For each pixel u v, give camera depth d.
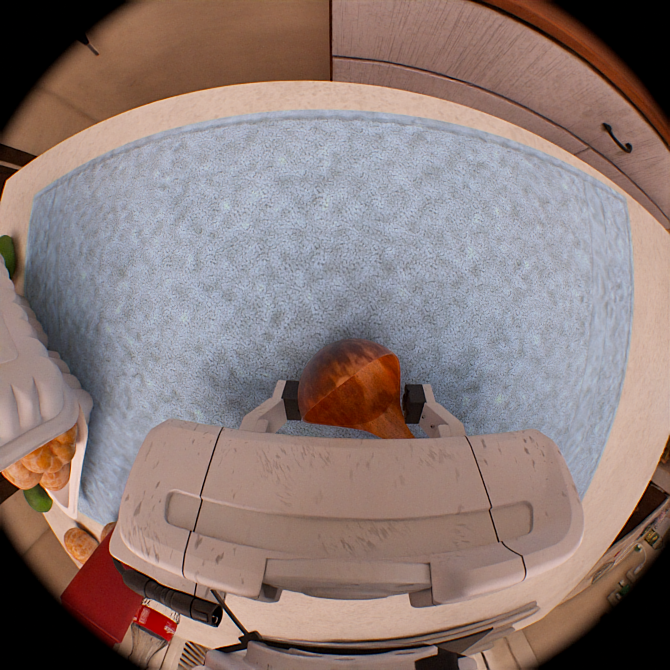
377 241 0.167
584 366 0.182
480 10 0.108
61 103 0.342
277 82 0.153
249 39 0.403
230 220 0.163
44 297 0.164
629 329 0.179
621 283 0.173
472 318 0.175
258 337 0.174
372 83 0.293
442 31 0.162
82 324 0.169
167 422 0.117
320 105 0.157
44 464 0.091
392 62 0.240
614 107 0.137
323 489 0.094
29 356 0.096
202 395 0.178
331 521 0.085
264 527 0.081
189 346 0.174
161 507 0.079
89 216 0.157
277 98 0.155
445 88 0.271
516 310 0.174
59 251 0.160
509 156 0.159
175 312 0.170
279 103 0.156
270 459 0.105
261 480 0.096
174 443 0.106
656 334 0.186
